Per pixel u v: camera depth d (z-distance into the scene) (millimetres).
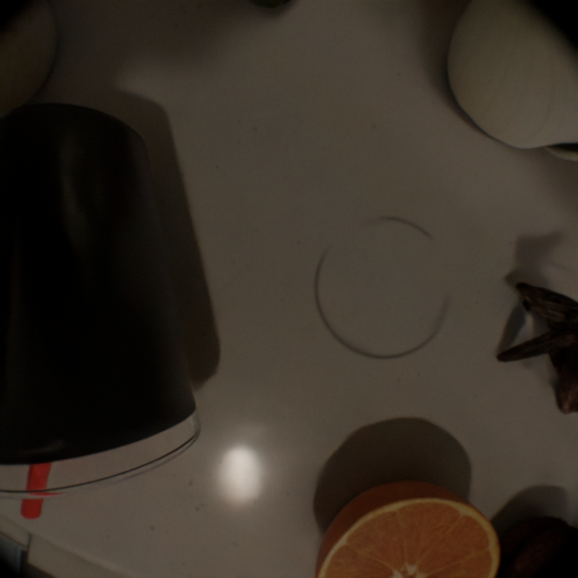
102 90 137
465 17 99
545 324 144
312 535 140
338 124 141
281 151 140
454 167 143
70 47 136
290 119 140
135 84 137
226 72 139
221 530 138
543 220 145
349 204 141
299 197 140
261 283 139
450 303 142
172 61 138
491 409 143
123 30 137
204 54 139
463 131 143
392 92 142
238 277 139
